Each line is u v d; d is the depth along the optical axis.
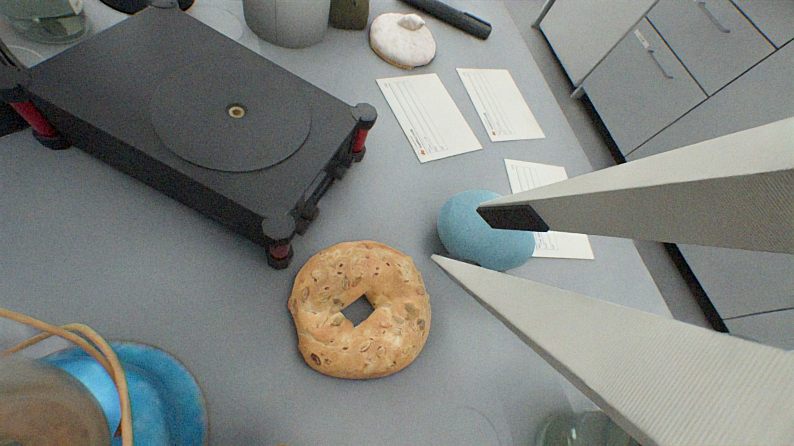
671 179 0.058
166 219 0.231
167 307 0.208
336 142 0.236
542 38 2.225
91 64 0.210
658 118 1.555
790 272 1.212
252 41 0.326
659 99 1.545
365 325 0.215
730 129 1.326
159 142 0.200
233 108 0.225
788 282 1.218
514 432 0.234
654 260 1.592
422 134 0.333
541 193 0.094
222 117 0.218
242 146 0.213
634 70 1.636
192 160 0.199
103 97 0.202
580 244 0.328
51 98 0.193
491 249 0.240
